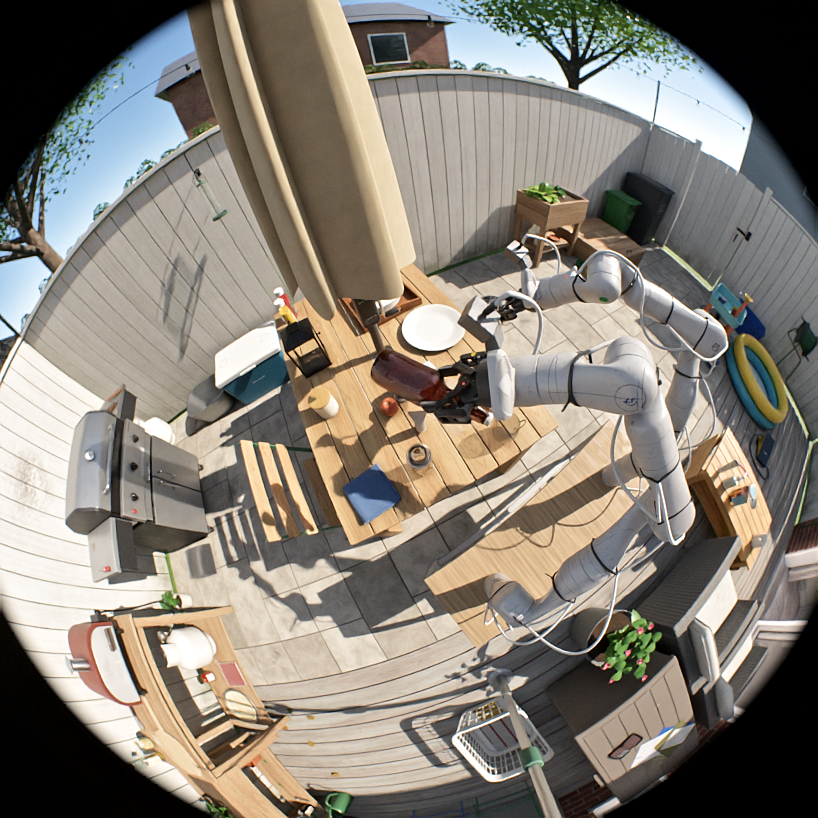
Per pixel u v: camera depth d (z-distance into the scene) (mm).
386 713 903
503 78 912
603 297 388
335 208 440
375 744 765
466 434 900
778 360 1152
